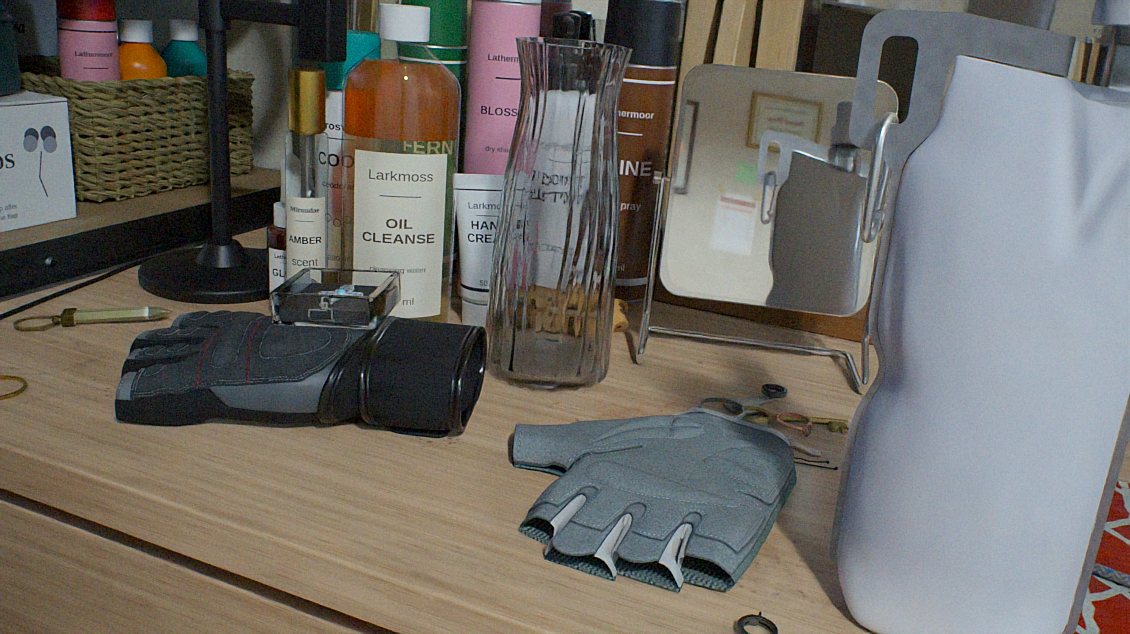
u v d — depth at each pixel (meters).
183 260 0.716
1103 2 0.299
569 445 0.476
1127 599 0.416
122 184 0.859
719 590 0.398
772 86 0.598
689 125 0.607
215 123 0.682
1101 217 0.311
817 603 0.396
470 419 0.533
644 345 0.627
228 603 0.447
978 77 0.328
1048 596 0.347
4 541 0.503
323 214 0.610
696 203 0.612
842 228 0.601
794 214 0.604
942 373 0.341
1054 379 0.323
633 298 0.752
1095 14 0.303
